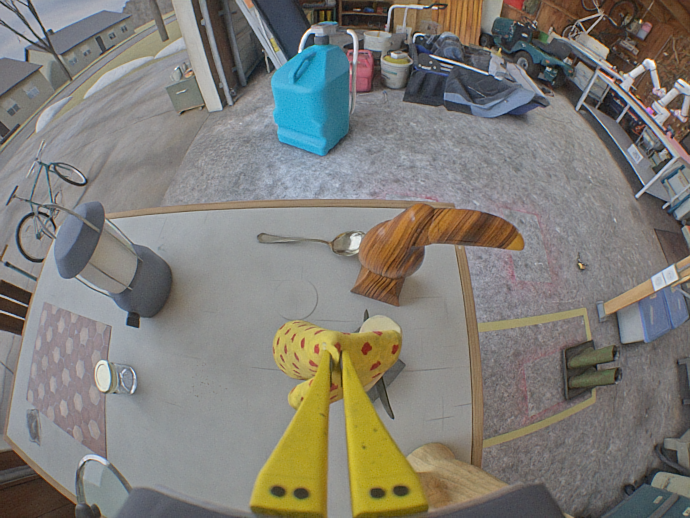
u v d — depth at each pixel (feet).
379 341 0.591
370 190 5.040
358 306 1.171
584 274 4.305
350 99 6.658
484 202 5.033
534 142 6.355
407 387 1.006
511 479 2.527
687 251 4.903
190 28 3.828
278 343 0.808
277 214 1.389
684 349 3.000
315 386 0.342
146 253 1.013
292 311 1.150
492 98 6.177
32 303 0.960
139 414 0.822
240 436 0.866
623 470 1.964
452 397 0.979
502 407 3.203
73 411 0.694
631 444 2.224
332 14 10.766
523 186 5.359
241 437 0.864
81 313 1.021
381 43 6.701
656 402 2.531
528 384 3.345
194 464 0.755
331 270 1.248
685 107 2.708
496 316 3.926
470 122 6.436
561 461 2.506
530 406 3.155
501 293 4.116
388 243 0.791
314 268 1.250
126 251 0.850
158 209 1.404
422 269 1.261
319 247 1.302
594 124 8.351
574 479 2.224
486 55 6.517
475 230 0.616
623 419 2.597
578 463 2.387
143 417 0.820
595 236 4.818
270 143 5.690
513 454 2.769
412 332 1.120
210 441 0.832
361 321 1.140
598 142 7.379
